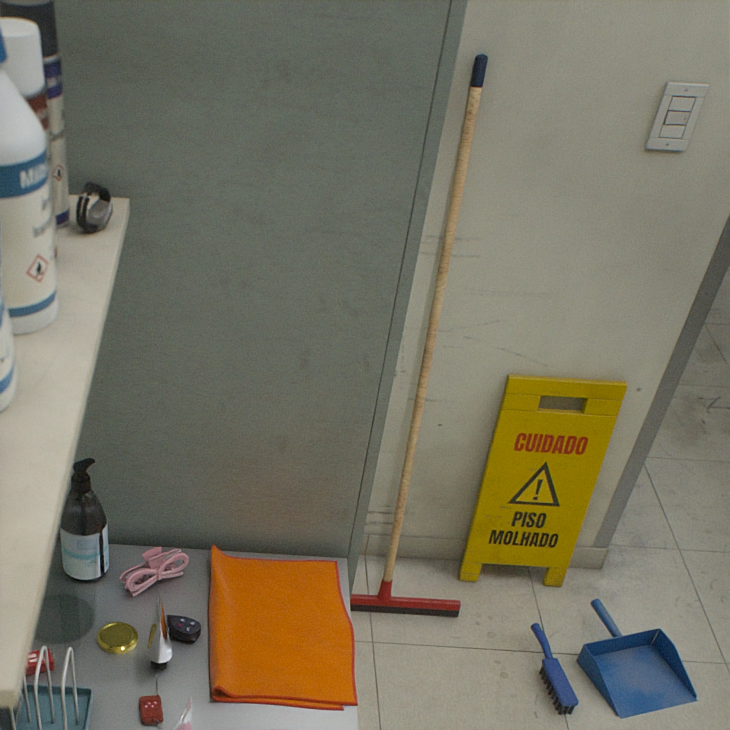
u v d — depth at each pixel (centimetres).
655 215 213.5
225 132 110.7
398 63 105.0
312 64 105.4
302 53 104.7
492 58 193.6
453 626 265.9
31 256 88.3
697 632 268.2
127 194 116.0
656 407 246.5
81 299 97.8
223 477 144.2
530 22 189.0
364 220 116.9
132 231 119.1
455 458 260.1
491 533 267.7
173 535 152.4
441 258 214.0
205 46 104.7
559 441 250.2
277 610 143.4
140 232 119.1
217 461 142.3
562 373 241.2
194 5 102.0
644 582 280.8
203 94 108.0
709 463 320.6
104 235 107.3
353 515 148.1
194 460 142.3
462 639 262.8
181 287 123.8
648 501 305.9
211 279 122.9
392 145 110.9
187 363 131.3
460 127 202.7
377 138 110.4
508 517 264.4
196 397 134.9
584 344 235.6
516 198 212.3
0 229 78.0
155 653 131.8
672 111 198.0
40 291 91.2
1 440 81.8
